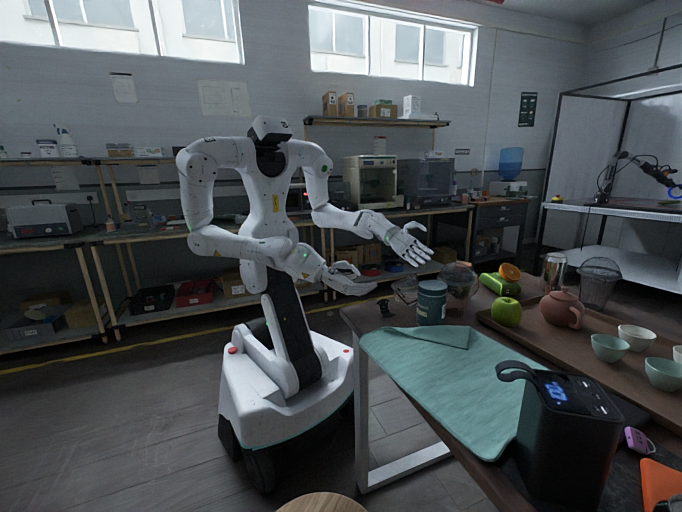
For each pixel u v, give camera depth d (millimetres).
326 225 1343
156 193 2597
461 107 3530
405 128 3336
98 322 2057
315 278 918
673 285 2300
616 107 3073
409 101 3035
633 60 3576
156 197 2604
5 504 1097
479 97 3586
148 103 2446
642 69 3512
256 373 1191
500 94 3686
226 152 911
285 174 1066
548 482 372
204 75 2536
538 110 3972
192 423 1431
